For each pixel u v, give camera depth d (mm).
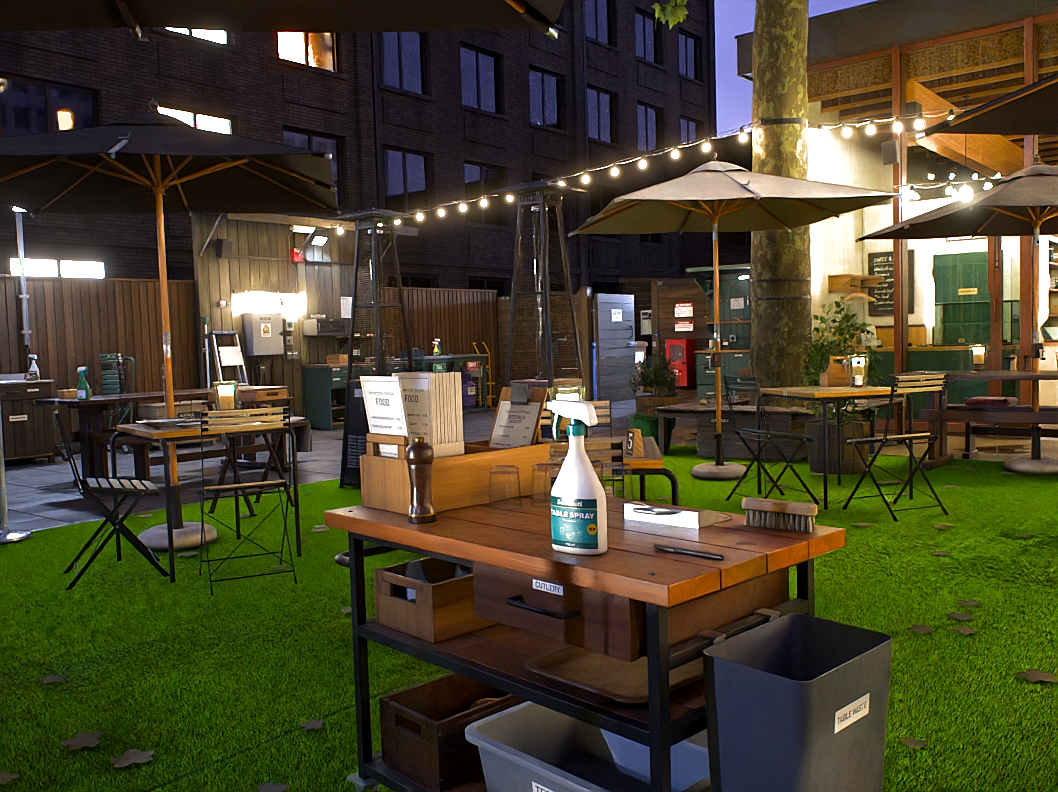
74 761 2637
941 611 3743
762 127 8557
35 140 4688
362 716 2147
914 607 3822
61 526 6182
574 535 1630
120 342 10927
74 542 5659
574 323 6378
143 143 4692
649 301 18961
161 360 11331
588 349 14995
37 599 4376
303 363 12809
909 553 4755
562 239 6336
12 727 2865
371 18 2232
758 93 8557
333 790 2417
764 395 6527
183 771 2553
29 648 3622
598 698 1655
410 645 1982
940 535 5142
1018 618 3603
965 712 2780
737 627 1632
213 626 3875
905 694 2920
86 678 3306
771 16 8367
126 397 7753
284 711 2948
